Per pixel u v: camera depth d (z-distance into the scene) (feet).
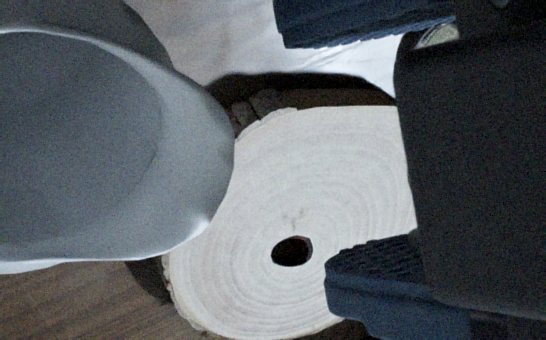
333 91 0.959
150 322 1.038
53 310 0.956
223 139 0.529
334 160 0.955
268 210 0.949
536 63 0.243
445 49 0.276
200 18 0.843
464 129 0.273
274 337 1.073
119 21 0.517
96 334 1.007
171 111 0.526
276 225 0.967
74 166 0.681
